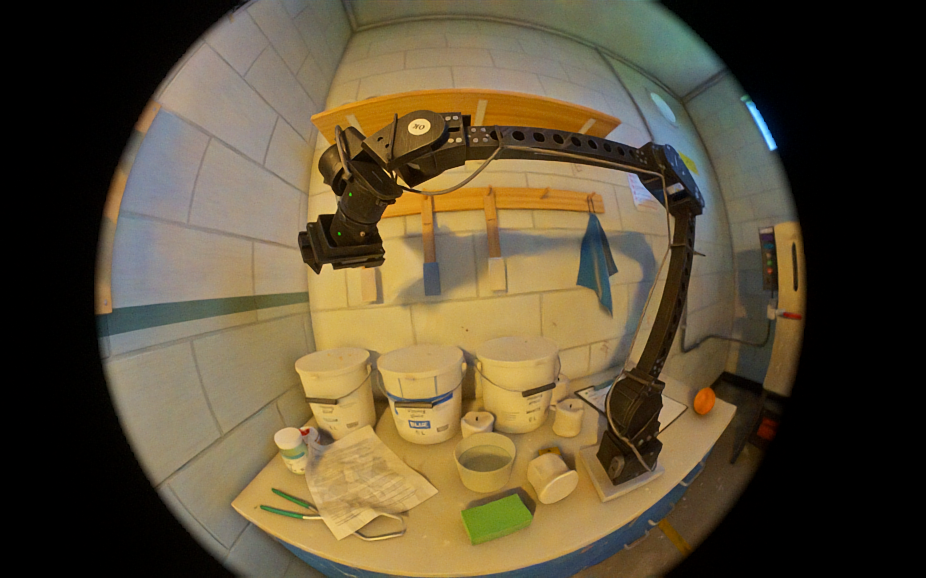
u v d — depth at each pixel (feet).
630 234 2.124
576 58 1.995
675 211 0.765
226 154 0.747
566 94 2.032
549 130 0.673
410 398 1.371
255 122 0.919
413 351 1.823
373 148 0.617
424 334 2.102
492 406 1.538
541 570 0.462
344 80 1.944
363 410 1.543
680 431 0.731
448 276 2.088
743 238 1.698
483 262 2.091
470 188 2.000
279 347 1.474
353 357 1.695
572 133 0.668
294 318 1.757
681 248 0.689
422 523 0.687
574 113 1.503
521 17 1.716
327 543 0.426
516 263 2.099
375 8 1.365
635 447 0.627
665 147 0.559
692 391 1.035
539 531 0.541
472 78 1.999
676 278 0.698
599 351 2.162
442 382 1.411
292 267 1.776
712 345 2.285
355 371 1.512
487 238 2.084
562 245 2.105
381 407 1.997
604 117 1.428
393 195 0.705
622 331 2.164
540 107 1.515
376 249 0.965
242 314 1.088
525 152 0.727
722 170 1.804
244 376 0.998
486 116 1.731
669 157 0.561
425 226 1.913
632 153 0.673
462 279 2.092
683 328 2.128
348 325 2.080
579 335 2.146
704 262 2.196
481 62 1.986
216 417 0.624
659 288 2.165
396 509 0.767
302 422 1.524
